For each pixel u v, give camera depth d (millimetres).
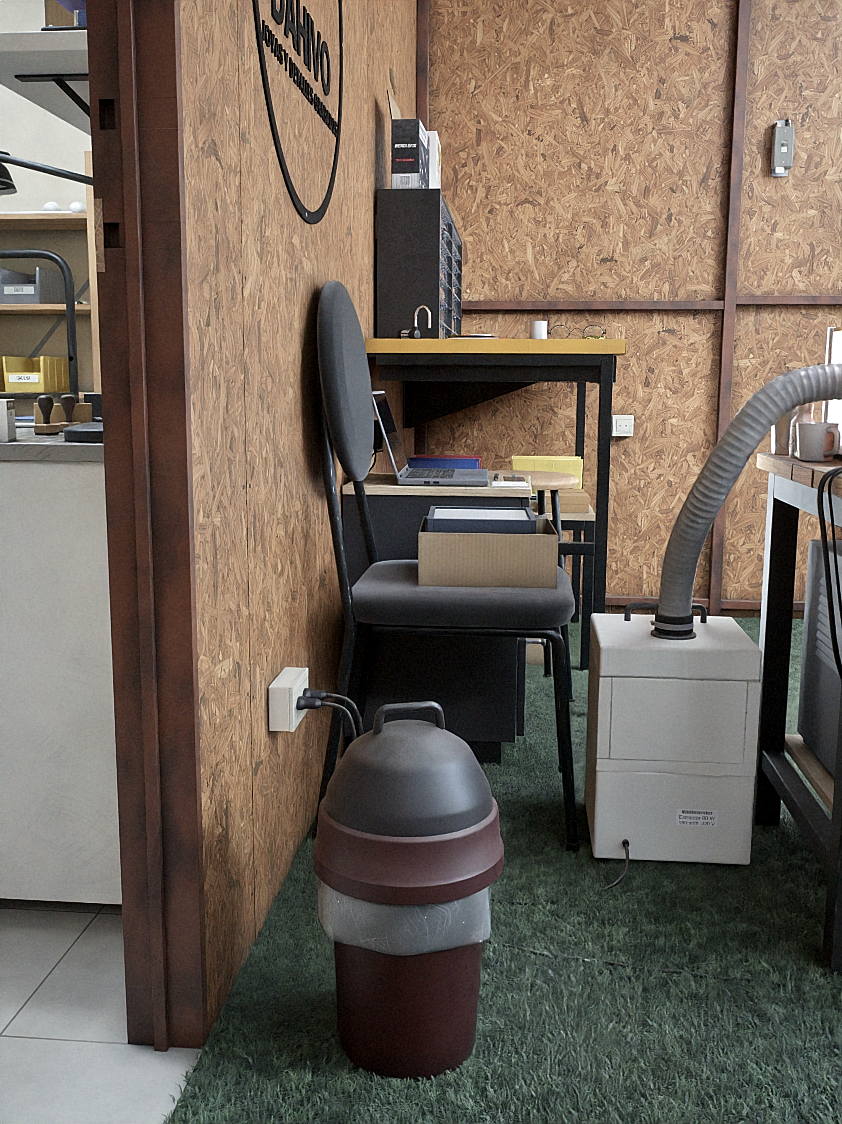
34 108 3874
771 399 1687
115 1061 1344
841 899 1530
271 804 1724
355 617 1939
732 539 3884
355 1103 1259
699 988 1507
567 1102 1261
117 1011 1451
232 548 1459
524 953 1602
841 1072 1329
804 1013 1443
